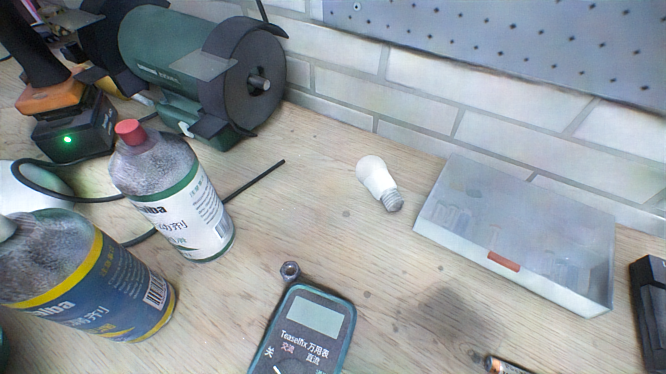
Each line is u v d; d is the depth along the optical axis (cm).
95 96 45.3
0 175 36.5
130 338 27.1
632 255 35.2
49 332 29.5
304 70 49.1
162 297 28.5
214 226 30.5
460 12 30.1
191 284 32.6
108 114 46.7
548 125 35.8
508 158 41.8
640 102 27.8
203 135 33.1
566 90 32.3
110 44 39.9
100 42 38.8
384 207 39.4
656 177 33.8
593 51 26.9
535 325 30.2
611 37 25.7
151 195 23.2
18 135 47.8
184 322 30.1
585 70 28.2
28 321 30.1
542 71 30.1
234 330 29.7
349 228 37.3
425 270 33.8
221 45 31.2
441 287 32.6
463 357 28.3
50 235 18.5
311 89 51.8
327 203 39.7
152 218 25.9
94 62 41.6
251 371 24.9
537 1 26.5
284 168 43.7
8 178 36.2
